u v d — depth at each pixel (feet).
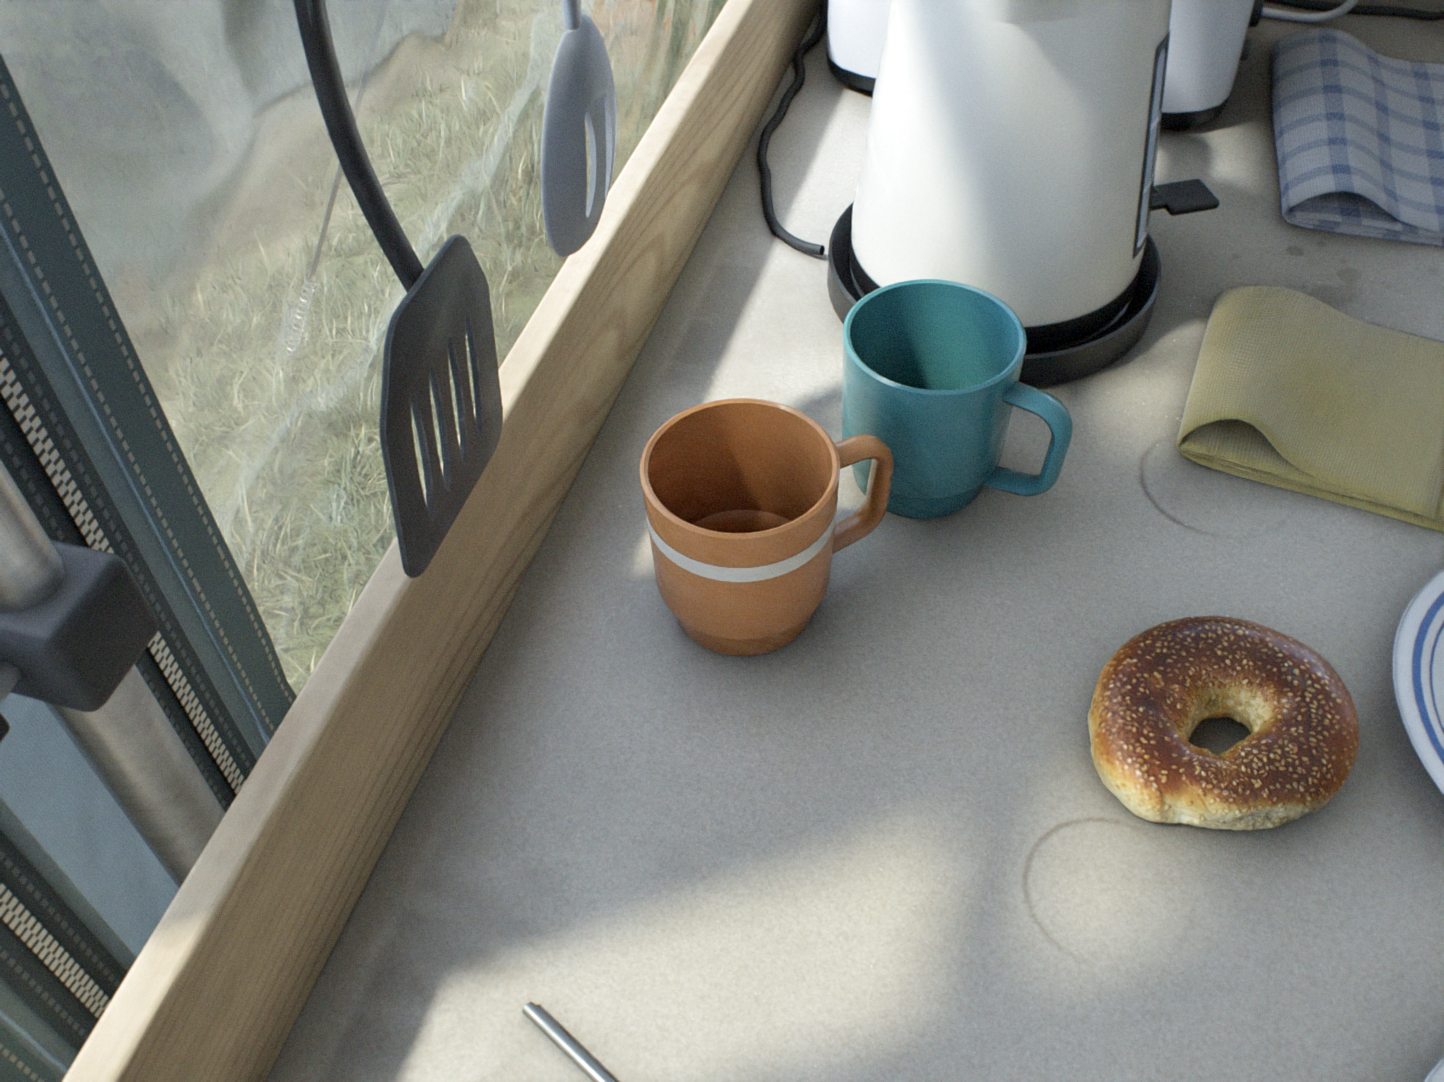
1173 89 2.645
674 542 1.676
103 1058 1.195
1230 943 1.544
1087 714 1.767
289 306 9.628
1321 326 2.194
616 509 2.051
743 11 2.528
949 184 2.017
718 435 1.827
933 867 1.623
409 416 1.247
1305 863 1.610
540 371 1.853
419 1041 1.495
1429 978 1.507
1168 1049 1.463
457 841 1.667
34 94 10.323
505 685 1.830
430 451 1.321
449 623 1.715
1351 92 2.676
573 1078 1.462
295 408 8.760
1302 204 2.506
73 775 1.444
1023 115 1.901
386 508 8.022
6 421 1.257
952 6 1.856
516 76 11.770
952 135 1.966
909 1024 1.492
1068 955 1.541
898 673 1.823
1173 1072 1.445
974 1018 1.494
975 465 1.919
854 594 1.921
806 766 1.726
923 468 1.900
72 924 1.487
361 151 1.127
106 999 1.573
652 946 1.565
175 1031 1.261
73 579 1.174
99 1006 1.564
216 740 1.711
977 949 1.549
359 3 12.765
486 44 11.836
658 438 1.746
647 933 1.576
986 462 1.934
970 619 1.883
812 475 1.813
